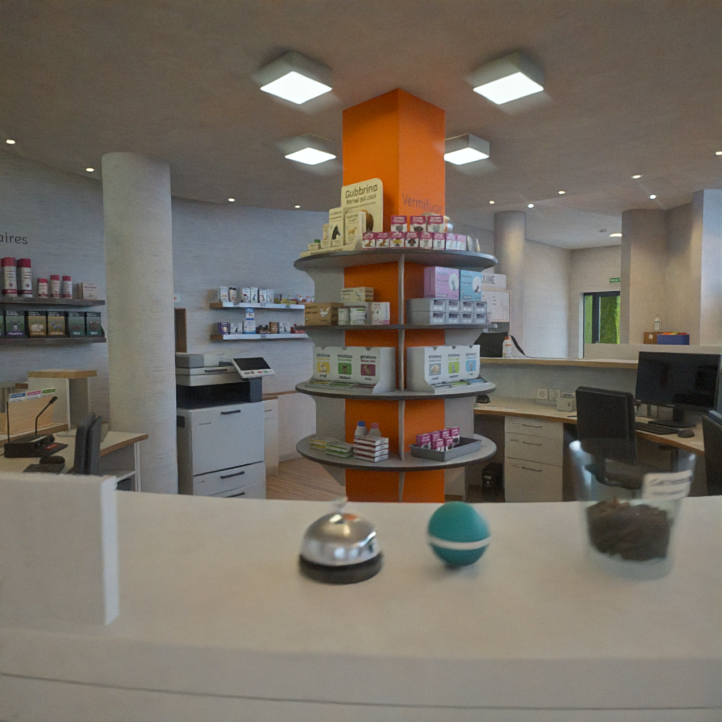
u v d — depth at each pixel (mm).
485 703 409
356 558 526
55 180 4016
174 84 2396
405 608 477
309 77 2160
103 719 440
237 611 474
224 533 656
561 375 4561
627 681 406
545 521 689
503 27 1964
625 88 2473
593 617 461
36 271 3944
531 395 4721
